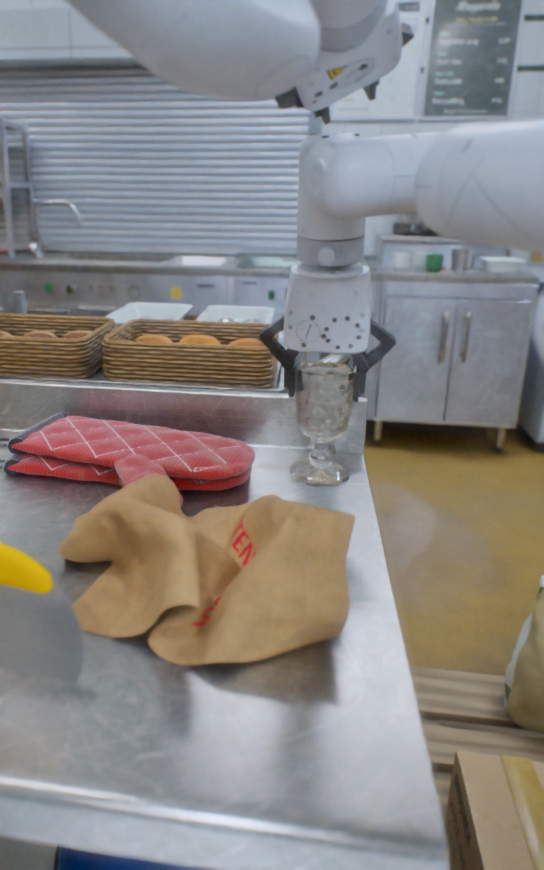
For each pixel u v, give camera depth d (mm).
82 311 3374
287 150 3680
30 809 409
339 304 740
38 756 432
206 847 396
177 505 726
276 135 3665
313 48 439
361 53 575
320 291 739
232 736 450
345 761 431
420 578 2211
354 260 715
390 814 394
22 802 408
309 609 518
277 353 804
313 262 717
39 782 413
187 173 3794
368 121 3609
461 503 2760
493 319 3077
